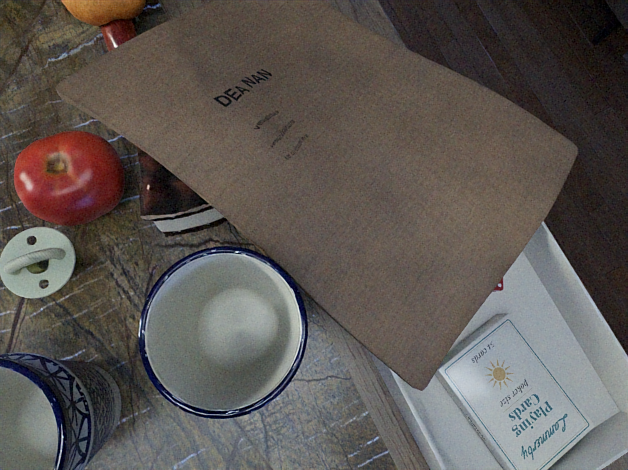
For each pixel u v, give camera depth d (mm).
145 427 303
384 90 325
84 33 360
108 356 310
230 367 303
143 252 327
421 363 287
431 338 292
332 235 271
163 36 282
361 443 311
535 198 313
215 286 291
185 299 262
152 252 327
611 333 301
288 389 315
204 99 256
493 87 1236
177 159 237
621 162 1217
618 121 1243
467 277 301
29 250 293
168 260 327
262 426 308
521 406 307
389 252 287
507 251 305
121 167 303
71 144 283
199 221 307
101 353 310
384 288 284
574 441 305
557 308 342
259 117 263
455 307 298
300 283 257
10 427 277
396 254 289
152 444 301
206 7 317
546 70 1260
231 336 312
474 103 335
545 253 325
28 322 311
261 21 331
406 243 293
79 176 279
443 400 321
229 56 292
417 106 322
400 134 308
